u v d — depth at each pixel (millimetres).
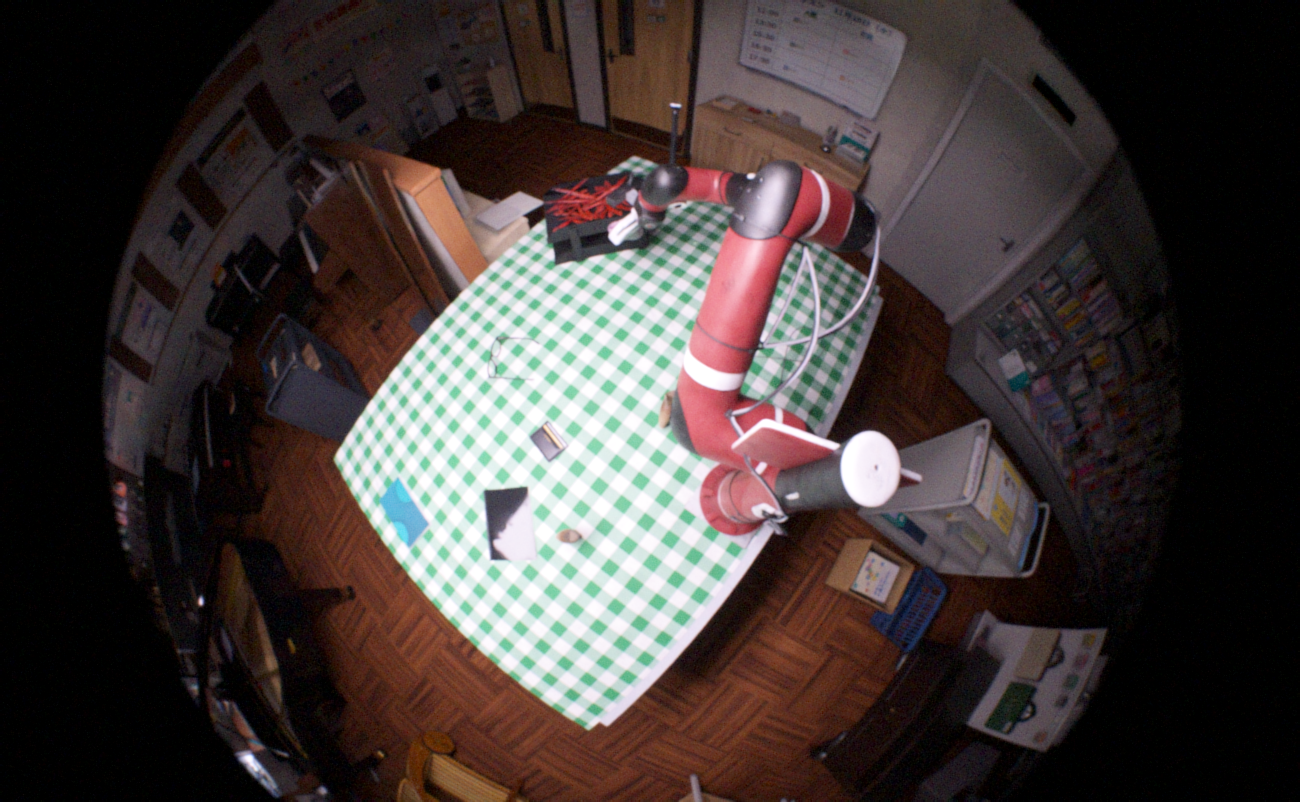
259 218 1859
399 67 2167
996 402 1678
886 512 1343
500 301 1100
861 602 1495
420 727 1166
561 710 669
